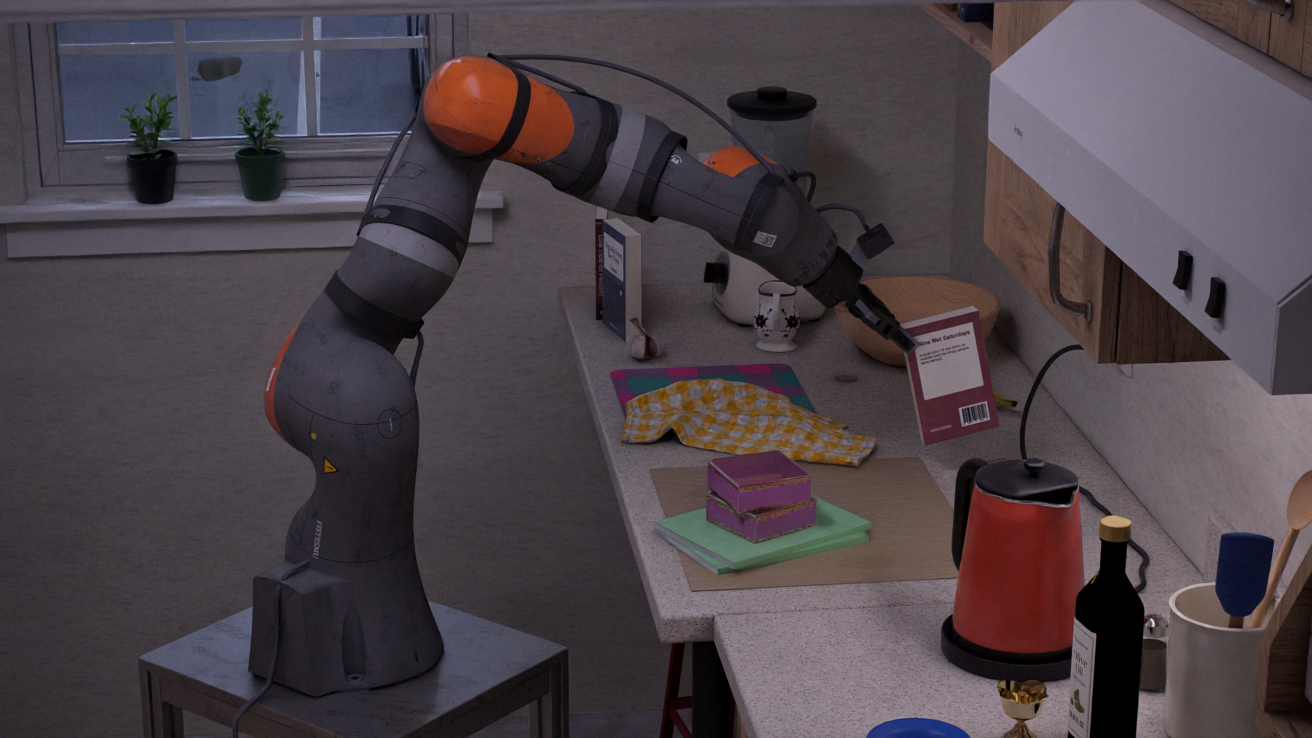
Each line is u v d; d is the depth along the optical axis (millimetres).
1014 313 3980
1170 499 3247
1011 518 2793
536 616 4518
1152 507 3323
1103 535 2568
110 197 4199
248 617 3452
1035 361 3868
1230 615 2605
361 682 3232
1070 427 3636
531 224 4279
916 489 3394
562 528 4469
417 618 3283
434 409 4365
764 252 3248
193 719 4497
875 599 3046
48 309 4219
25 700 4444
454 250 3198
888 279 4051
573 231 4293
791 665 2867
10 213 4113
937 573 3119
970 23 3508
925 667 2863
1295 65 1918
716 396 3658
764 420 3581
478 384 4361
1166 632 2783
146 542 4376
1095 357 2468
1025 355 3925
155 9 592
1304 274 1641
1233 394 2998
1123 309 2446
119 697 4465
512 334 4339
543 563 4487
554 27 4174
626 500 3360
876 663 2873
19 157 4143
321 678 3212
